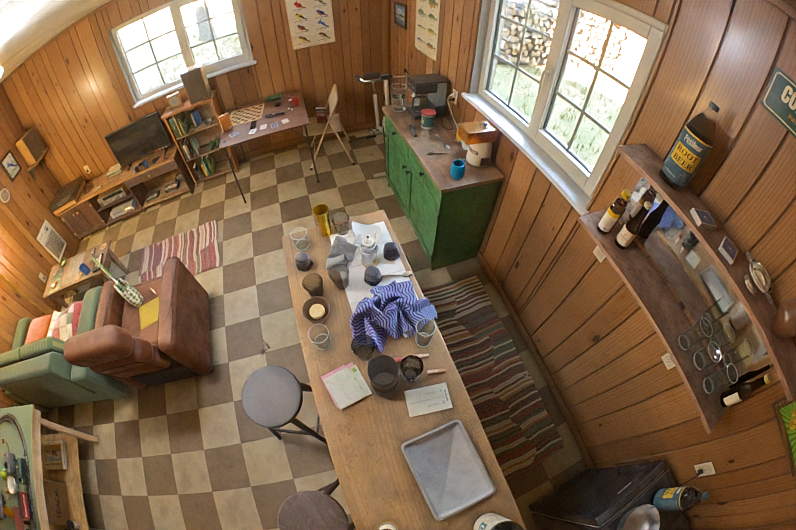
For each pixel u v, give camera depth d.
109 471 1.396
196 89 2.357
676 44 0.577
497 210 2.106
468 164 1.947
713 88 0.526
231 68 2.530
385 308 1.254
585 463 1.609
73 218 2.478
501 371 2.033
